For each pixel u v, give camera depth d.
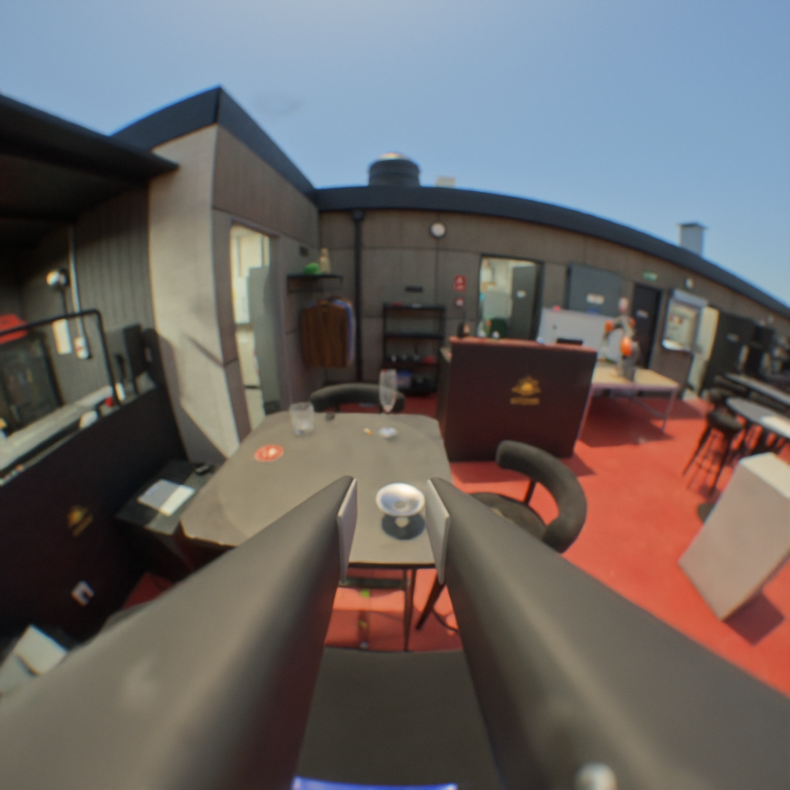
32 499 0.601
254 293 2.762
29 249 1.079
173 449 1.692
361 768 0.173
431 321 3.904
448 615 1.233
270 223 1.980
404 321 3.912
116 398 1.209
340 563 0.062
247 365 4.175
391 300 3.805
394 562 0.518
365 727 0.228
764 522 0.654
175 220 1.224
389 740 0.211
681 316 3.737
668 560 1.256
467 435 2.491
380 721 0.237
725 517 0.921
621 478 2.189
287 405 2.816
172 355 1.542
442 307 3.639
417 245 3.516
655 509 1.735
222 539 0.531
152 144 0.991
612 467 2.368
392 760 0.184
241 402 1.804
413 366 4.153
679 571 1.145
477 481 2.321
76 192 0.825
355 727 0.227
